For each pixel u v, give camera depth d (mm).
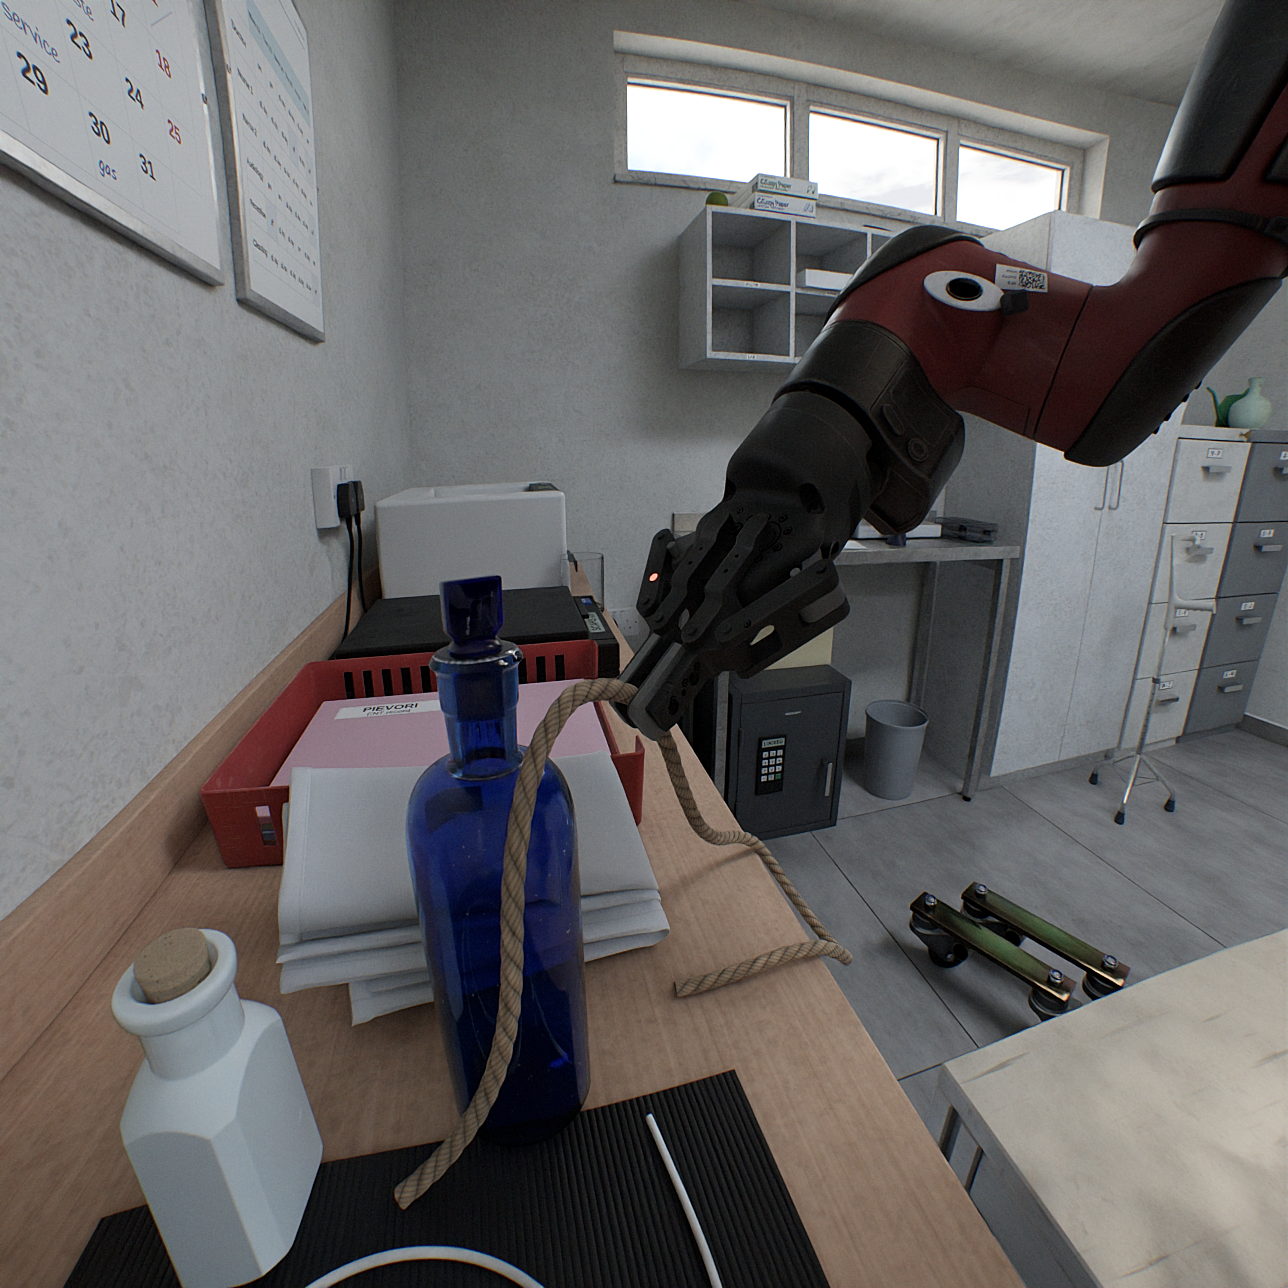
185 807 443
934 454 293
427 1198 220
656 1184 229
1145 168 2162
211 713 531
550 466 1967
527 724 599
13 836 291
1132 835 1875
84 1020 291
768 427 295
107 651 380
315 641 817
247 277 601
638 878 375
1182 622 2243
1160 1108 270
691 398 2011
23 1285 194
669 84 1835
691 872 437
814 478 276
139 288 424
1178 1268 215
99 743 365
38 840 307
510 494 1067
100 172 363
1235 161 217
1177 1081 282
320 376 919
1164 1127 262
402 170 1633
